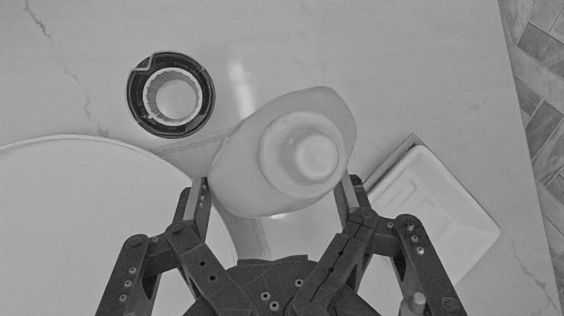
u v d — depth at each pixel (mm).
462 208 315
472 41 351
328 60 331
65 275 299
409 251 149
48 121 300
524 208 368
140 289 150
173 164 316
